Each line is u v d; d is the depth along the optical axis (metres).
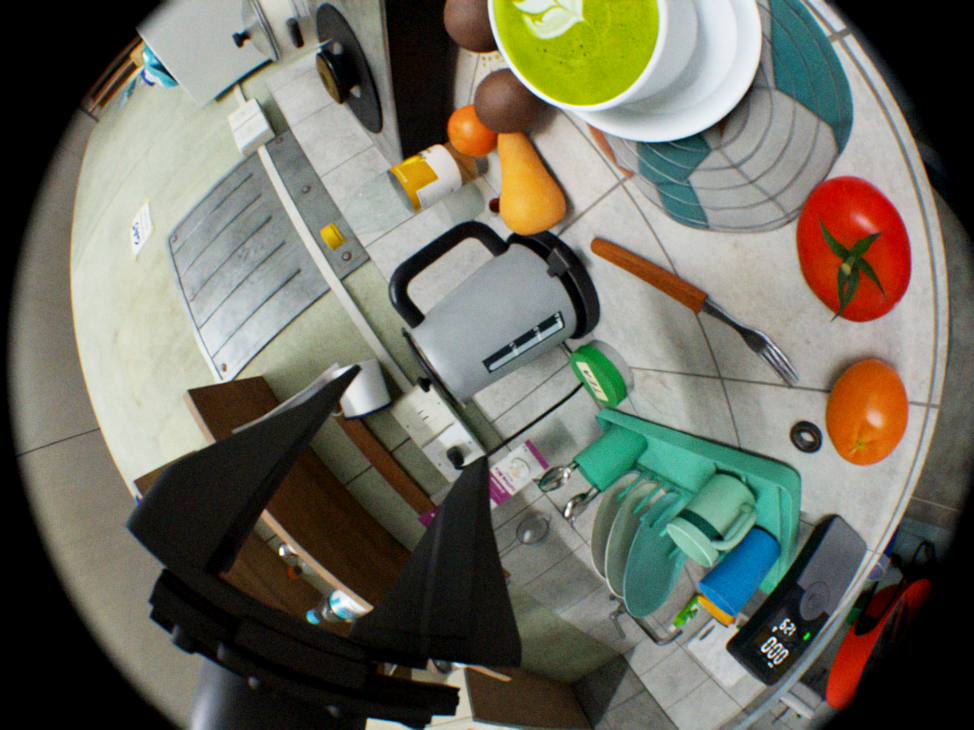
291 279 0.440
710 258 0.166
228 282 0.406
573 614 0.607
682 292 0.199
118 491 0.410
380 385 0.428
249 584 0.316
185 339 0.388
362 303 0.479
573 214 0.271
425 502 0.503
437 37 0.157
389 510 0.505
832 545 0.102
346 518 0.417
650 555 0.381
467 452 0.486
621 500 0.512
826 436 0.124
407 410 0.462
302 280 0.446
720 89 0.069
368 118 0.300
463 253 0.502
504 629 0.062
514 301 0.321
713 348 0.214
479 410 0.523
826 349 0.107
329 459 0.477
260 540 0.430
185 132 0.309
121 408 0.319
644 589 0.359
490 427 0.539
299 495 0.348
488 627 0.060
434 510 0.461
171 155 0.308
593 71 0.082
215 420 0.266
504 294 0.321
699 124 0.089
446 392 0.331
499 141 0.230
